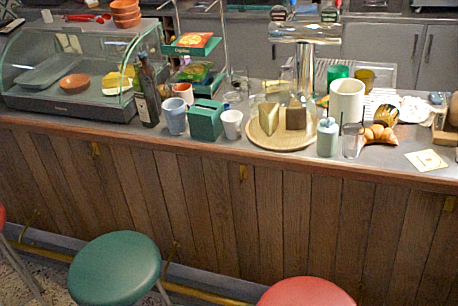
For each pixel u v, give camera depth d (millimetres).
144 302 2236
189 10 3287
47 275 2446
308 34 1519
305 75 1620
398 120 1489
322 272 1893
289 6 3134
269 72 3361
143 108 1576
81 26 1803
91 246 1588
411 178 1274
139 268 1481
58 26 1833
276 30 1555
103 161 1964
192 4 3403
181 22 3349
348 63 1924
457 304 1719
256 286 2131
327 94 1708
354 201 1584
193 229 2036
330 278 1898
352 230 1676
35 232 2613
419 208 1499
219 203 1857
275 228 1827
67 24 1843
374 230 1635
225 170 1722
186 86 1750
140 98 1552
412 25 2744
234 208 1842
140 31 1682
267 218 1807
